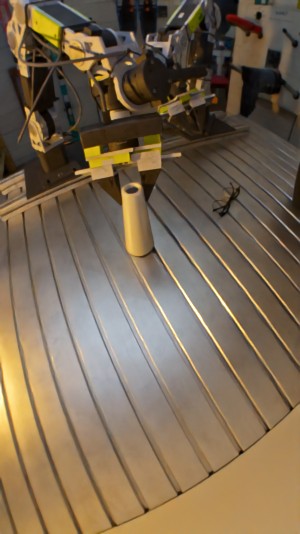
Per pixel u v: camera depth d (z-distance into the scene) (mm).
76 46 247
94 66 262
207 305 420
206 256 483
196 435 295
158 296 435
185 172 677
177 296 433
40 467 263
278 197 593
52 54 1522
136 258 487
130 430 303
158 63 255
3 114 1737
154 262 479
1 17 1090
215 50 2773
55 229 549
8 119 1800
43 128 497
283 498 123
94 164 379
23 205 593
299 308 403
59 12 250
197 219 546
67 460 273
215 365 356
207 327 395
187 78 444
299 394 313
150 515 217
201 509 178
